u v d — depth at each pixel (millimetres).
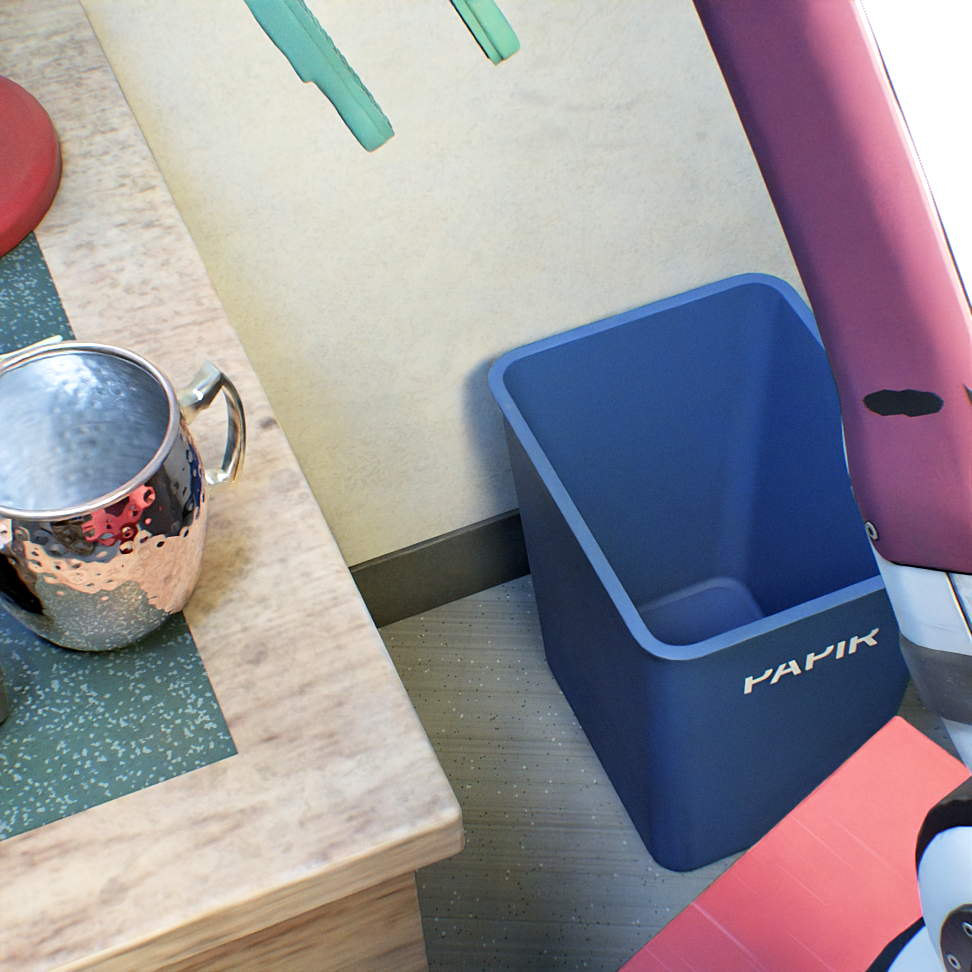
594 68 1372
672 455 1597
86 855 722
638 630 1286
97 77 1027
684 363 1530
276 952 795
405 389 1527
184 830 727
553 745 1634
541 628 1649
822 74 310
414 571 1683
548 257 1487
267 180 1327
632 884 1547
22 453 790
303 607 793
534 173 1420
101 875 716
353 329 1459
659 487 1617
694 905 713
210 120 1273
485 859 1567
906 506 340
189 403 761
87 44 1046
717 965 697
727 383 1565
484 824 1588
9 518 701
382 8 1264
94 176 974
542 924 1527
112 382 774
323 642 781
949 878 379
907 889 714
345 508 1599
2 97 989
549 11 1320
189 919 705
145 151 986
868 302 330
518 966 1505
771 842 729
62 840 727
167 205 958
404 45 1292
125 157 983
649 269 1541
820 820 734
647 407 1546
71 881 715
